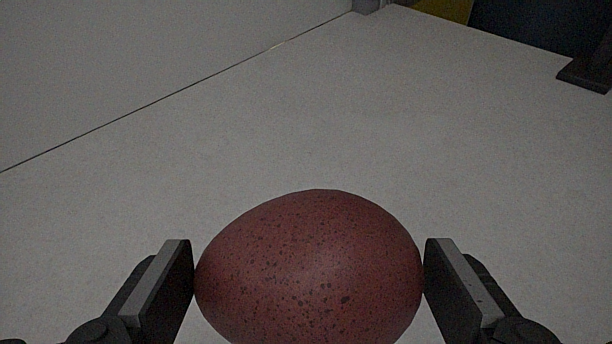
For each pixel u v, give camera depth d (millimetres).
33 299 329
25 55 404
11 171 447
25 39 397
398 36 627
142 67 495
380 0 695
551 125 447
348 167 418
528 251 332
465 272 103
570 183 383
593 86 484
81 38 430
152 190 412
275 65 585
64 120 464
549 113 463
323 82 543
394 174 407
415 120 469
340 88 530
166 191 409
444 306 108
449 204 373
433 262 117
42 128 452
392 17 679
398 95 509
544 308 297
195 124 491
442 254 111
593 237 338
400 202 379
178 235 367
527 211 362
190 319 307
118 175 432
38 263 354
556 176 391
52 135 464
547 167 401
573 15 1226
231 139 465
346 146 443
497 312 89
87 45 438
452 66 552
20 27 389
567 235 341
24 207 405
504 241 340
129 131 489
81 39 431
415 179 400
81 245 366
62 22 411
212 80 565
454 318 101
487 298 93
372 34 638
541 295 304
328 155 434
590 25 1207
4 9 374
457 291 99
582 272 316
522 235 344
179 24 499
